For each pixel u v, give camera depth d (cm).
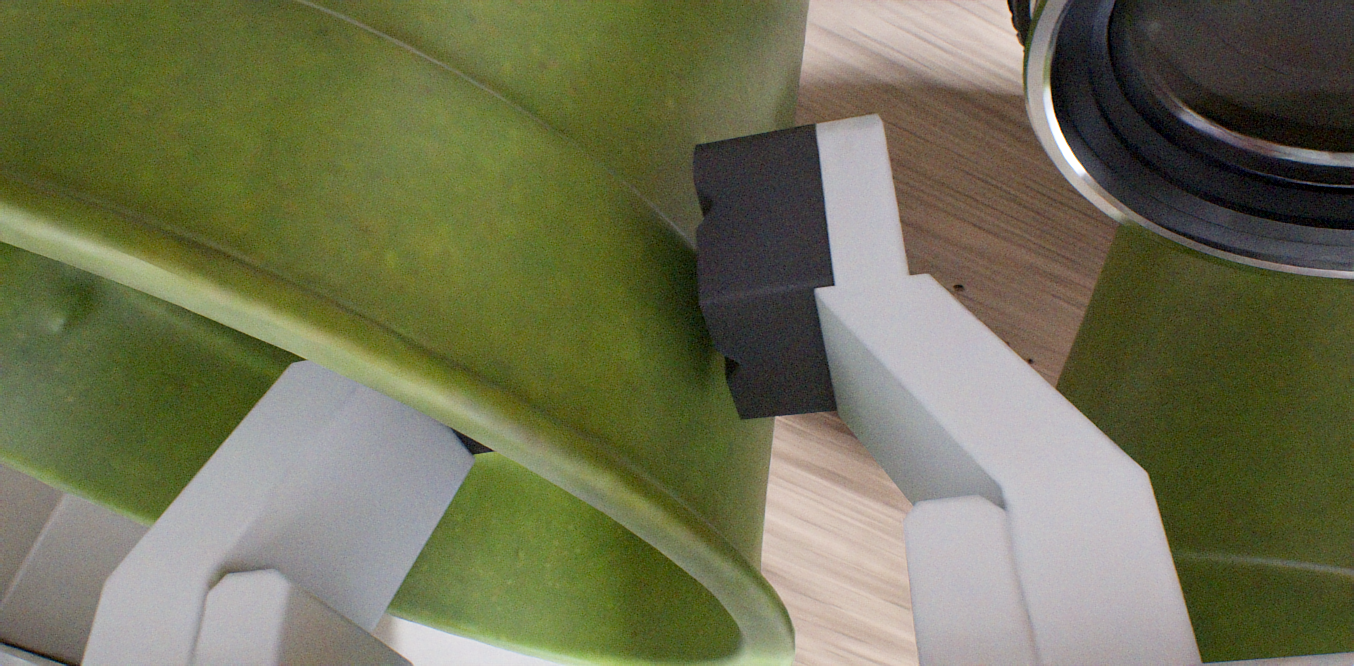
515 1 9.0
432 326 7.2
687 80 10.1
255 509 7.3
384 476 8.4
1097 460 6.2
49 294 14.6
